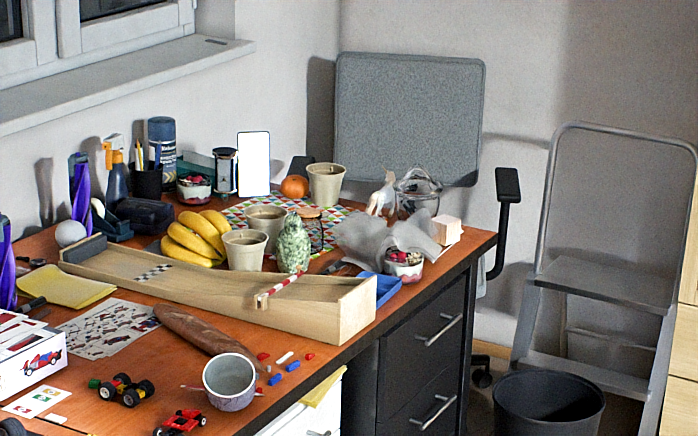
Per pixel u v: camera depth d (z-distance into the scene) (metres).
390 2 3.744
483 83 3.585
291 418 2.472
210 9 3.366
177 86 3.182
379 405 2.666
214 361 2.102
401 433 2.777
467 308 2.955
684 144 3.231
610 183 3.637
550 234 3.776
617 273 3.524
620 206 3.647
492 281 3.919
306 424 2.534
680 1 3.372
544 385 3.310
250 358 2.231
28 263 2.626
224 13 3.351
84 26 2.985
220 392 2.120
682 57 3.421
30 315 2.404
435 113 3.610
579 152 3.646
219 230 2.658
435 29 3.710
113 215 2.782
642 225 3.638
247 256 2.572
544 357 3.517
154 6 3.229
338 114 3.627
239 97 3.444
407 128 3.632
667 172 3.551
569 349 3.882
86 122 2.902
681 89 3.452
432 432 2.945
